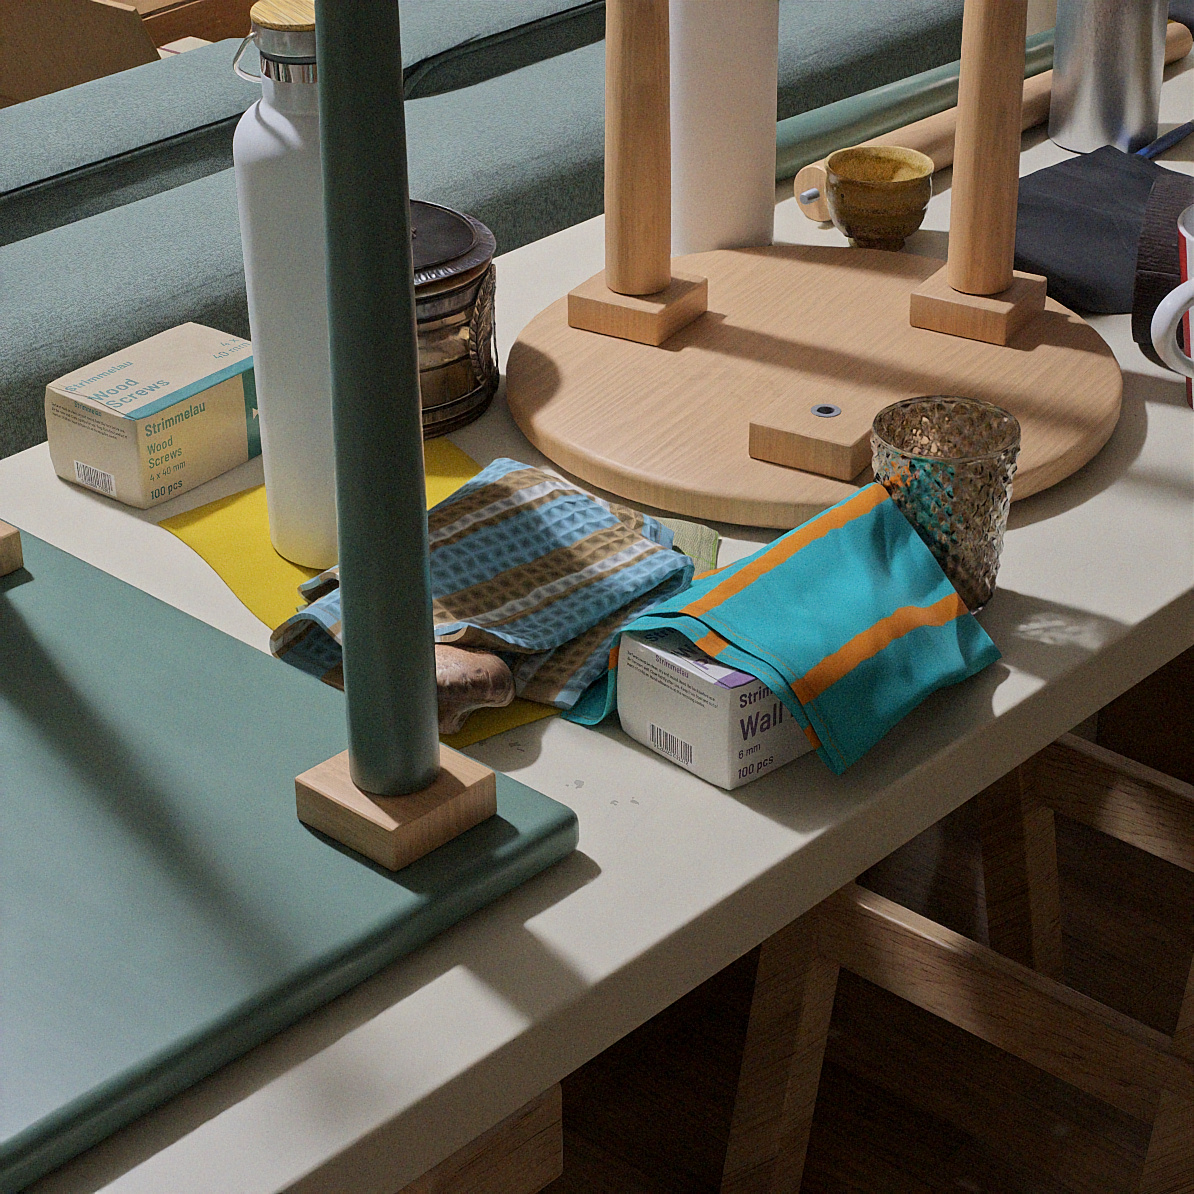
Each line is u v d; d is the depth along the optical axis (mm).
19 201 1625
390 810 1068
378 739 1063
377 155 954
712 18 1544
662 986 1076
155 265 1583
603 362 1471
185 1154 960
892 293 1548
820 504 1335
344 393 999
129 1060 969
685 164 1589
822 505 1335
